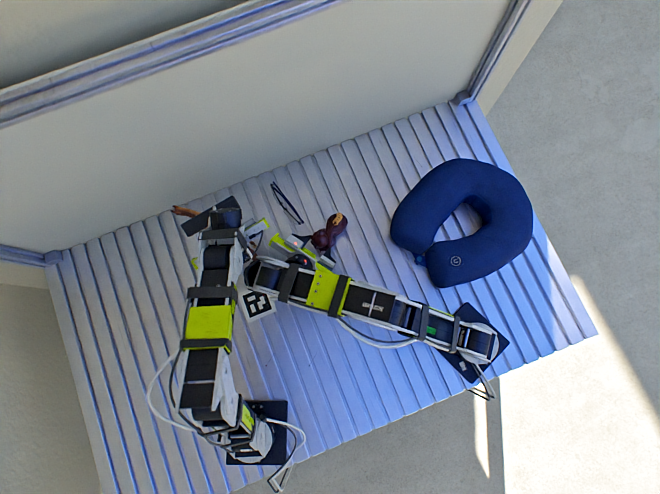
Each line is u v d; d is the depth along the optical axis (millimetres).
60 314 1119
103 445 1054
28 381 1228
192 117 818
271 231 1150
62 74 603
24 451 1121
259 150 1050
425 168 1174
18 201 859
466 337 920
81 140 757
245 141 982
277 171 1183
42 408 1237
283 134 1021
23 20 562
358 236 1141
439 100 1190
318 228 1148
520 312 1093
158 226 1160
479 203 1085
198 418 690
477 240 1032
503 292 1103
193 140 894
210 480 1034
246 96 821
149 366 1088
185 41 609
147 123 782
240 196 1171
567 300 1096
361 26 761
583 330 1080
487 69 1054
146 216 1155
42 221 968
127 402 1072
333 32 746
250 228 953
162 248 1147
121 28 630
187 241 1150
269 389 1082
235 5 675
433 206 1052
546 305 1094
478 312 1080
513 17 882
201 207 1167
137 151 853
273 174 1194
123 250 1149
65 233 1066
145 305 1119
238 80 767
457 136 1190
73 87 599
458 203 1071
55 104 615
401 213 1068
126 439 1056
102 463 1046
